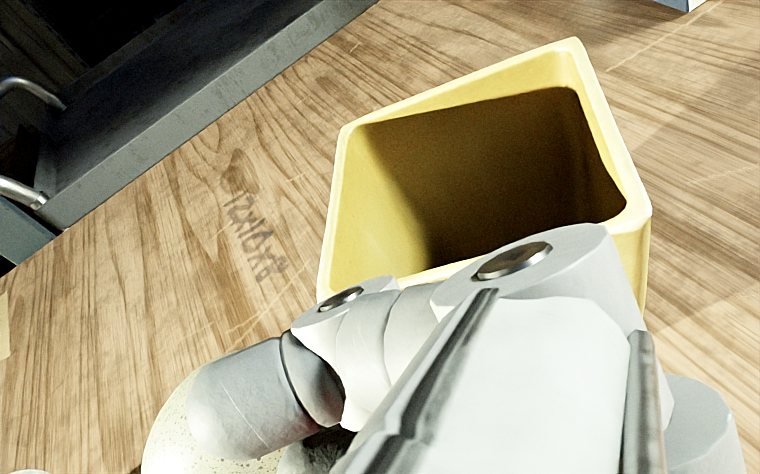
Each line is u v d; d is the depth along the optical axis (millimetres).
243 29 795
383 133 198
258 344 70
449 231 229
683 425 50
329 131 392
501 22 380
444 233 230
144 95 806
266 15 788
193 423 68
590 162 184
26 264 481
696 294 198
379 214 199
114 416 300
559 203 216
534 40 348
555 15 356
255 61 657
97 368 335
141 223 432
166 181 461
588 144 178
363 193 191
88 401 319
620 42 309
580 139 193
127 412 297
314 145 388
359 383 59
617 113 274
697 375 181
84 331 369
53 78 1968
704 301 196
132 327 346
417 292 54
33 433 323
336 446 75
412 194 218
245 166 415
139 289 371
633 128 263
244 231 359
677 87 267
